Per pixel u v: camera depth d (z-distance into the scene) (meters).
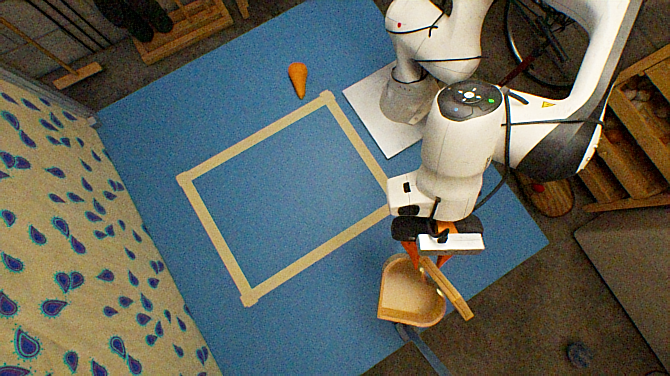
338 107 1.026
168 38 1.834
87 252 0.671
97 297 0.627
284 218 0.958
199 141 0.999
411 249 0.523
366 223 0.958
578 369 1.575
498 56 1.886
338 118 1.019
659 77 1.099
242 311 0.907
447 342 1.589
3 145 0.627
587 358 1.546
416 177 0.435
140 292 0.755
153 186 0.970
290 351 0.889
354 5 1.096
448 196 0.382
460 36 0.608
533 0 1.585
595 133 0.326
